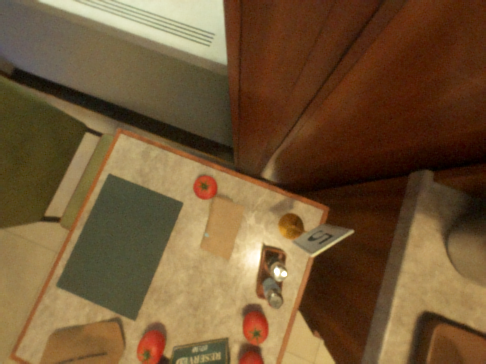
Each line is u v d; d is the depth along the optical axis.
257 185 0.448
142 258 0.426
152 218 0.438
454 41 0.151
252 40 0.208
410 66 0.181
